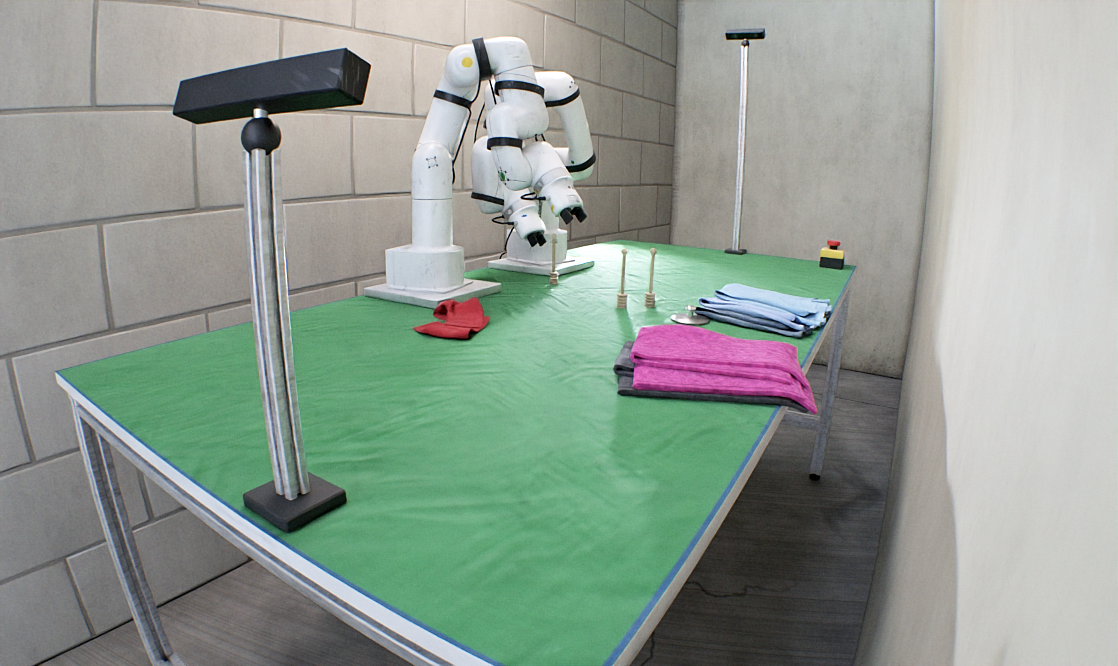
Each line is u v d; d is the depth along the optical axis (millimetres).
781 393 659
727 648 1186
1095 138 190
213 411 600
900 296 2827
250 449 523
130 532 758
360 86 338
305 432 567
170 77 1070
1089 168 199
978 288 533
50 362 950
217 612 1206
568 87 1275
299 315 1015
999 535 266
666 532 424
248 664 1068
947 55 1371
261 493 429
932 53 2489
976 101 665
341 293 1576
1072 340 207
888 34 2584
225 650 1095
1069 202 230
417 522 429
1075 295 210
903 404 2047
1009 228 391
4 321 862
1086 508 155
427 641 321
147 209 1088
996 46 480
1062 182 244
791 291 1321
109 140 989
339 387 689
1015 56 379
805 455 2093
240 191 1271
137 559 768
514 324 988
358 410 627
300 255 1444
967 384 512
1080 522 157
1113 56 162
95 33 914
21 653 881
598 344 888
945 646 313
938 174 1639
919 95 2573
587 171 1414
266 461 503
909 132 2641
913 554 641
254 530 407
